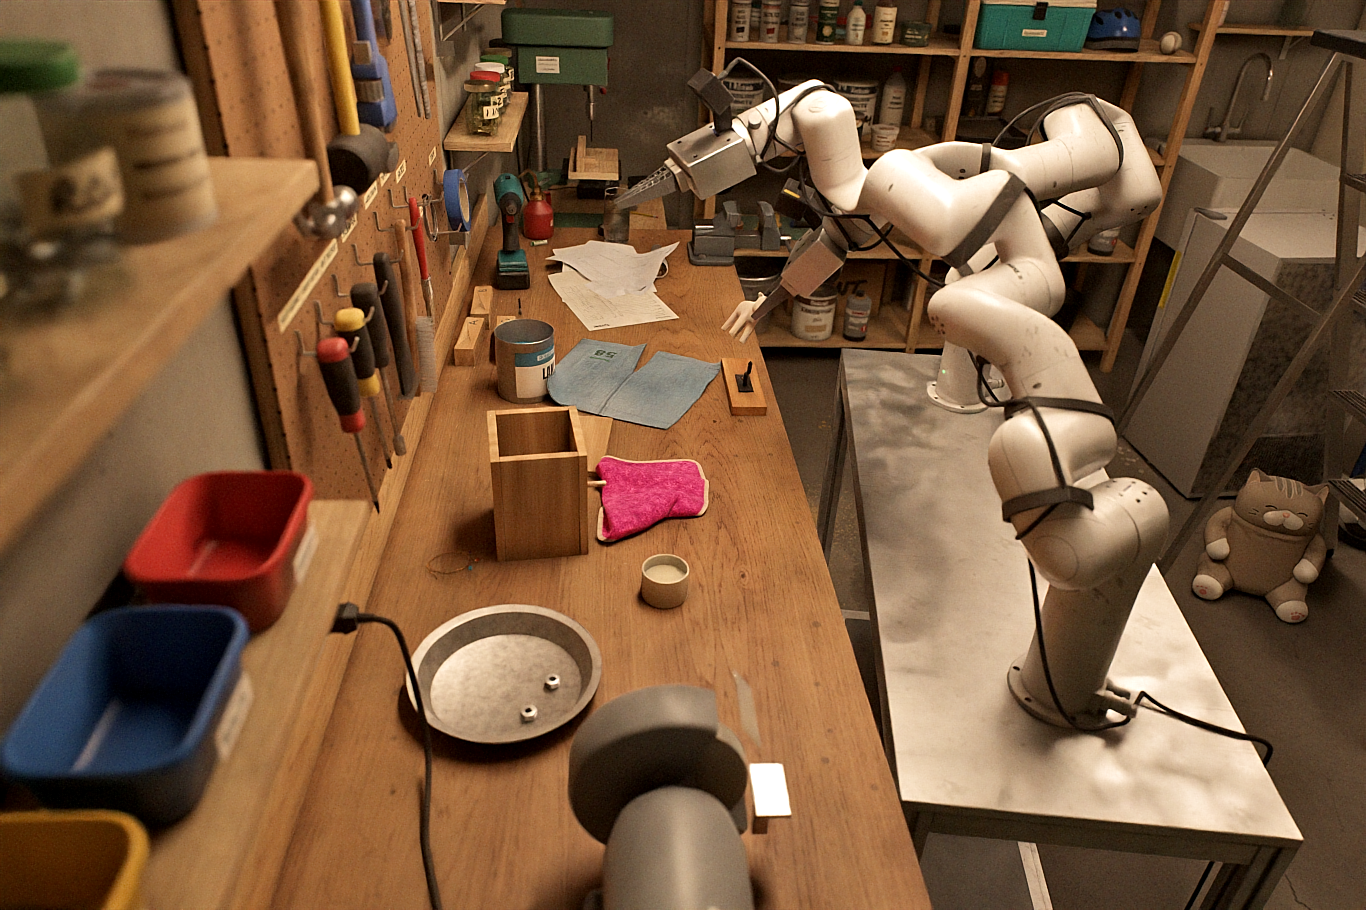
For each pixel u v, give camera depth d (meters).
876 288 4.070
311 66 0.856
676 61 3.725
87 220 0.414
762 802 0.919
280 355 0.929
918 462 1.705
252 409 0.926
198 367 0.804
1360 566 2.953
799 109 1.331
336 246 1.118
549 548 1.377
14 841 0.466
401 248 1.310
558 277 2.269
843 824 1.021
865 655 2.172
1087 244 3.900
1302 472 3.309
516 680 1.178
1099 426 1.064
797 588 1.350
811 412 3.643
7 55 0.386
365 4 1.061
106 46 0.655
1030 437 1.031
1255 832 1.068
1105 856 2.041
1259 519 2.654
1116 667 1.282
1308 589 2.846
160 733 0.579
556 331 2.042
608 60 2.612
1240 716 2.401
